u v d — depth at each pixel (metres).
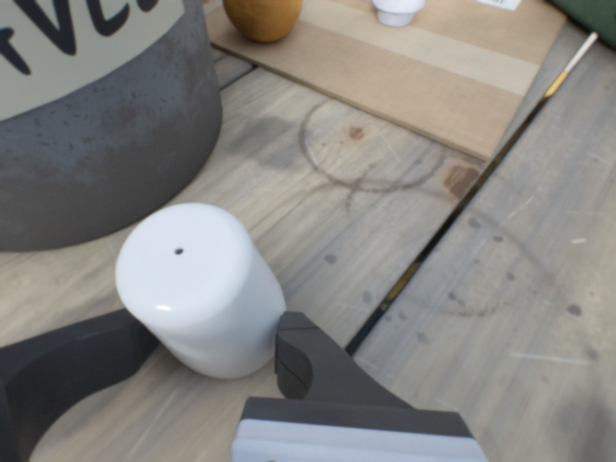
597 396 0.133
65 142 0.124
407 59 0.256
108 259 0.173
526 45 0.263
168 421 0.132
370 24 0.286
